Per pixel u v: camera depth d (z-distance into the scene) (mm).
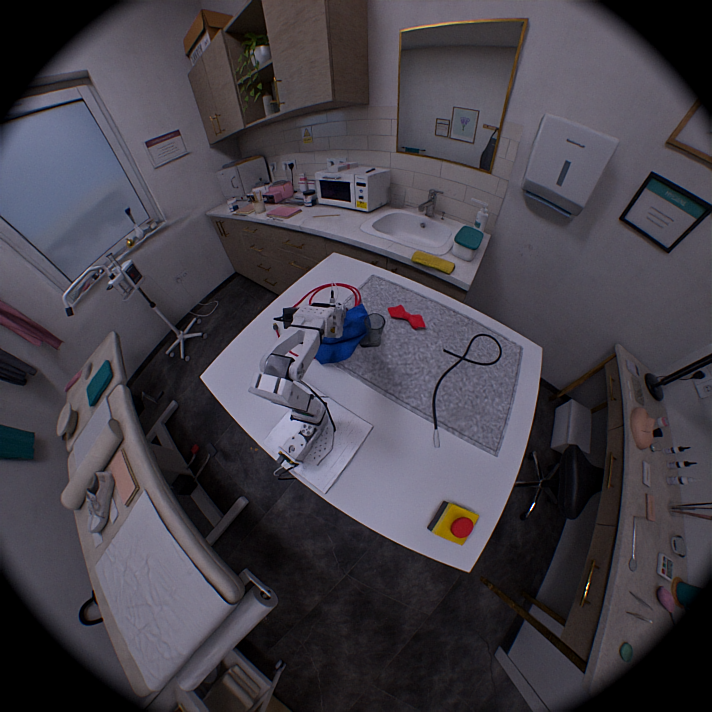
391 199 1098
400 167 897
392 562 790
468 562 255
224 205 1428
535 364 499
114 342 816
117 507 340
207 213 1404
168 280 1455
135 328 1310
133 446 491
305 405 263
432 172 828
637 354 580
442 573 713
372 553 831
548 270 802
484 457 383
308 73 420
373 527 323
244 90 581
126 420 547
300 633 495
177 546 322
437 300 639
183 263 1518
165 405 1319
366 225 889
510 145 496
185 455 1112
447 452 400
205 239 1595
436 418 434
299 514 967
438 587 660
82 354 855
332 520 952
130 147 555
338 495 363
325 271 732
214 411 1315
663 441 315
